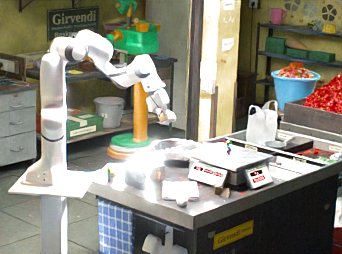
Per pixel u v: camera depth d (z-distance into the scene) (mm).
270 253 4231
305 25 8258
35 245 5275
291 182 4105
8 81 6662
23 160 6663
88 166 6922
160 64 7523
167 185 3905
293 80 5580
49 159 3772
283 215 4246
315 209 4477
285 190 4079
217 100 5396
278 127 8368
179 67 7932
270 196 3990
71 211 5884
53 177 3776
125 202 3861
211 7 5253
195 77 5402
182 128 8052
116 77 3974
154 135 7936
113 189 3903
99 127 7248
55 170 3779
